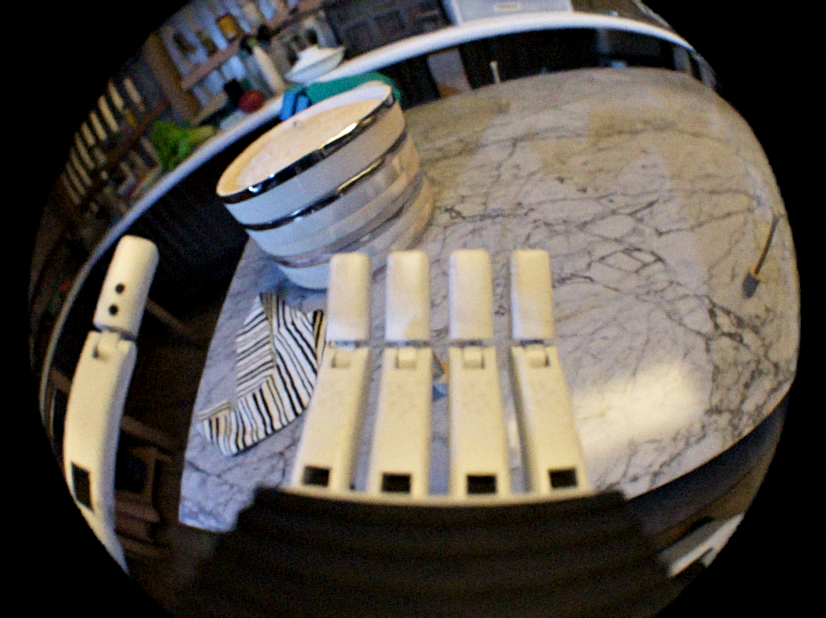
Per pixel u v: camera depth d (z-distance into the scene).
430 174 0.481
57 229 1.075
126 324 0.063
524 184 0.392
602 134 0.413
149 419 1.501
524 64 1.139
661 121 0.395
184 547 0.939
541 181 0.386
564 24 0.549
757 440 0.512
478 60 1.130
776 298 0.175
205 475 0.292
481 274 0.094
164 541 0.973
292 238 0.315
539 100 0.548
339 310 0.097
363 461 0.252
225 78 1.033
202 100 1.073
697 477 0.589
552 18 0.542
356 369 0.090
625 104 0.457
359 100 0.384
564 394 0.079
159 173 0.987
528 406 0.078
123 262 0.065
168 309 2.057
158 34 0.628
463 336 0.092
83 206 1.203
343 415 0.080
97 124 0.870
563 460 0.066
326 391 0.085
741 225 0.236
